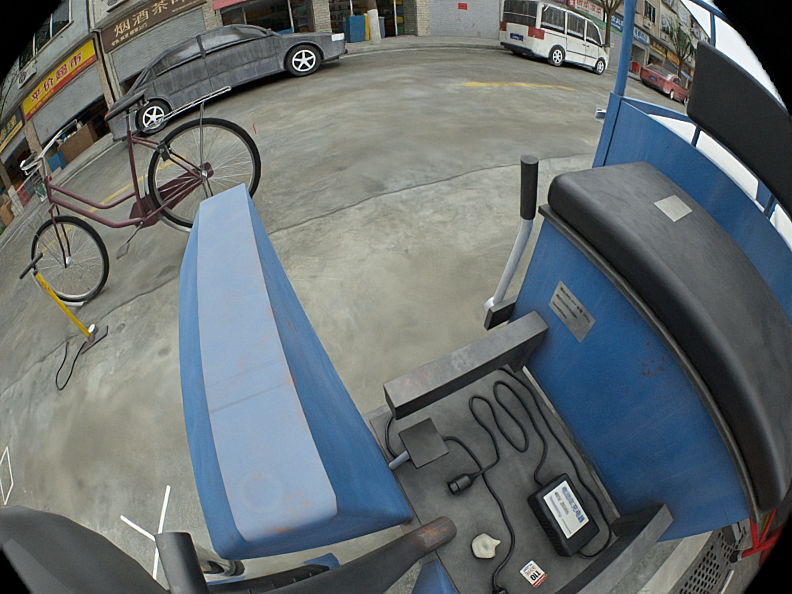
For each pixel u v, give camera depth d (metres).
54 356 1.193
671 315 0.297
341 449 0.123
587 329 0.494
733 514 0.176
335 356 1.138
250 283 0.118
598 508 0.516
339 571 0.231
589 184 0.401
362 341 1.169
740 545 0.353
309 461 0.078
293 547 0.106
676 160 0.451
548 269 0.544
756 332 0.217
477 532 0.533
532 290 0.614
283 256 1.474
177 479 0.859
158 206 1.366
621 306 0.403
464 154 2.017
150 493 0.814
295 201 1.759
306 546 0.125
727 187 0.338
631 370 0.413
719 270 0.289
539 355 0.666
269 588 0.399
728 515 0.187
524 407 0.685
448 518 0.536
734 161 0.443
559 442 0.622
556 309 0.561
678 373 0.316
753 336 0.215
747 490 0.152
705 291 0.267
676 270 0.290
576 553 0.464
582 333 0.510
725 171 0.345
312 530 0.072
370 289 1.314
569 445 0.619
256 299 0.113
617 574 0.297
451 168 1.891
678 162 0.448
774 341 0.200
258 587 0.391
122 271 1.568
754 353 0.201
